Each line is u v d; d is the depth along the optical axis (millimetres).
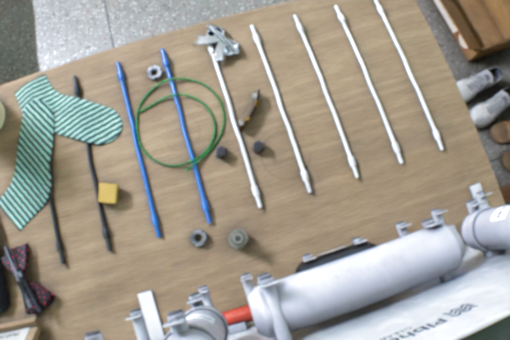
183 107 675
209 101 678
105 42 1558
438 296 375
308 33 710
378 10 718
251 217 632
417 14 724
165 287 606
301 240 624
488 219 425
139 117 671
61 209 633
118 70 683
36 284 588
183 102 677
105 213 632
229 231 627
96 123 662
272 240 624
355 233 626
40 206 630
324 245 622
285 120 664
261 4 1600
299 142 661
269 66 694
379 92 684
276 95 675
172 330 307
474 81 1453
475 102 1506
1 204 630
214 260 616
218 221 630
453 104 680
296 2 726
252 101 678
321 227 629
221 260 616
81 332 587
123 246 620
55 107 672
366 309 433
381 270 401
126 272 610
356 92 683
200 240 623
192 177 647
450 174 649
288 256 618
